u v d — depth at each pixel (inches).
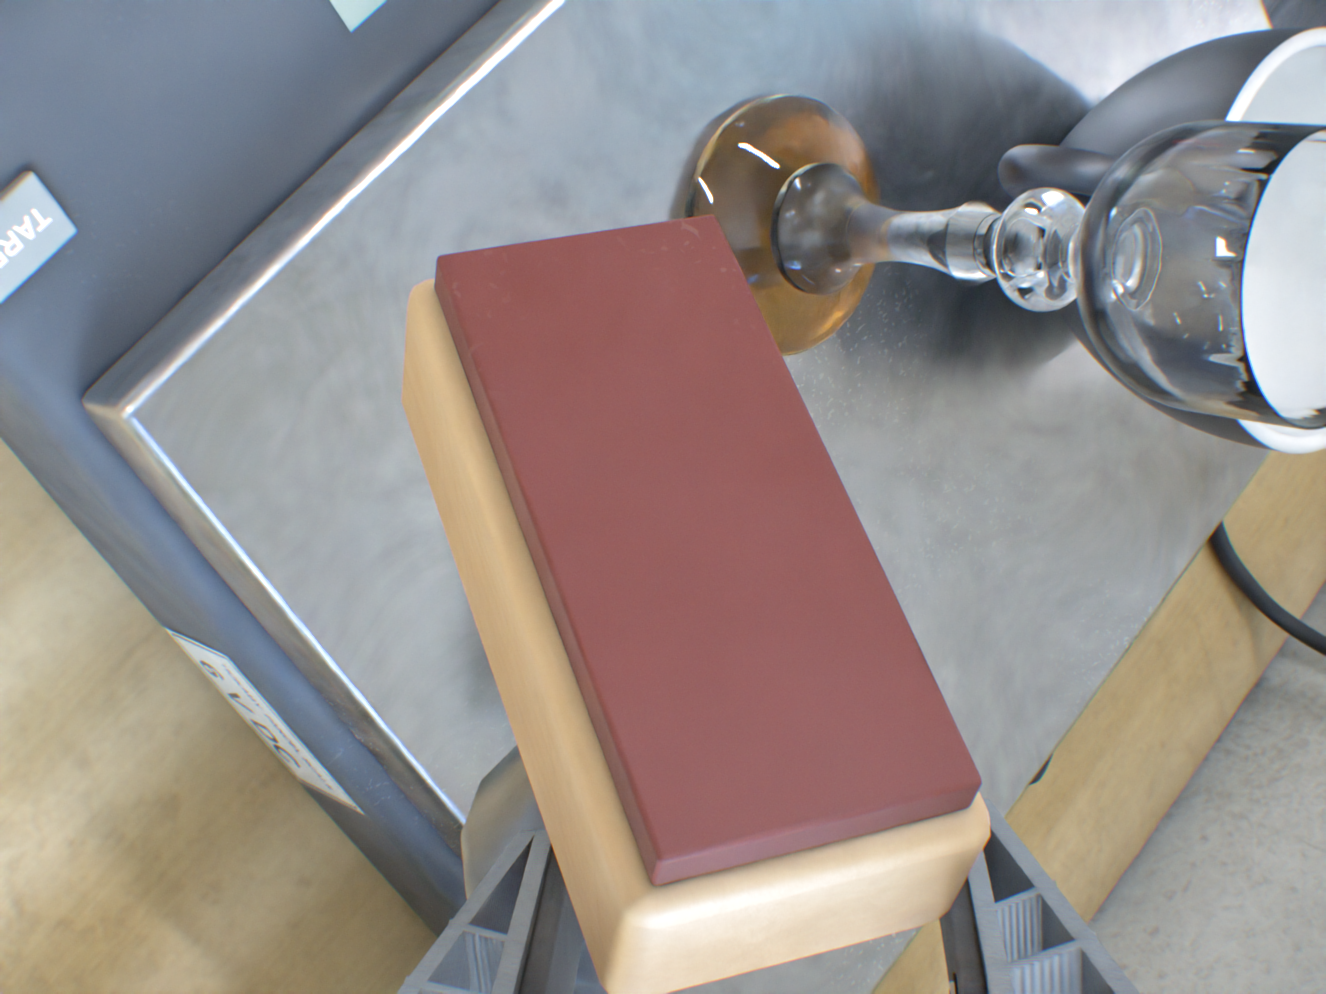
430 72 15.77
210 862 18.20
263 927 18.66
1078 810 26.05
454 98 15.35
